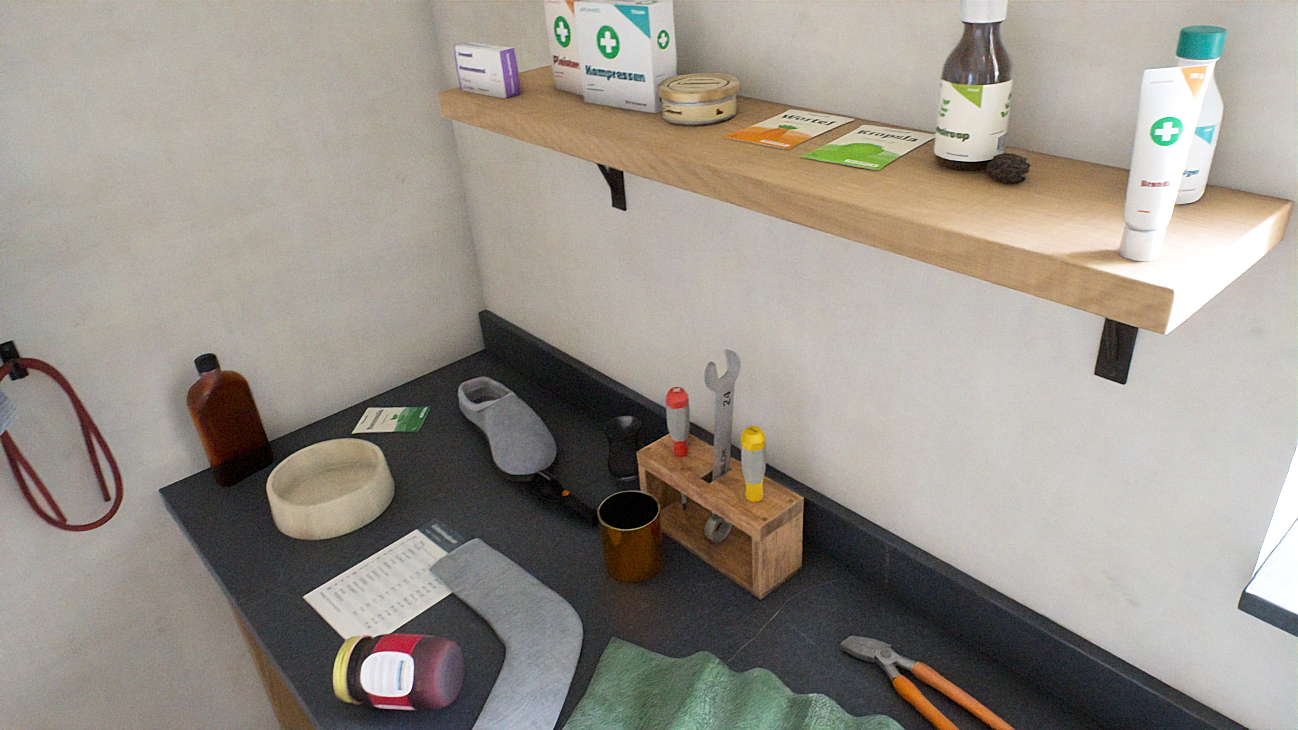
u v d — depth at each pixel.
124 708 1.532
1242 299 0.713
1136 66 0.706
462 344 1.739
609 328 1.438
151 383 1.382
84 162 1.227
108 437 1.367
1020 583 0.996
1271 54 0.637
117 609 1.466
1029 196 0.701
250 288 1.433
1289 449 0.729
